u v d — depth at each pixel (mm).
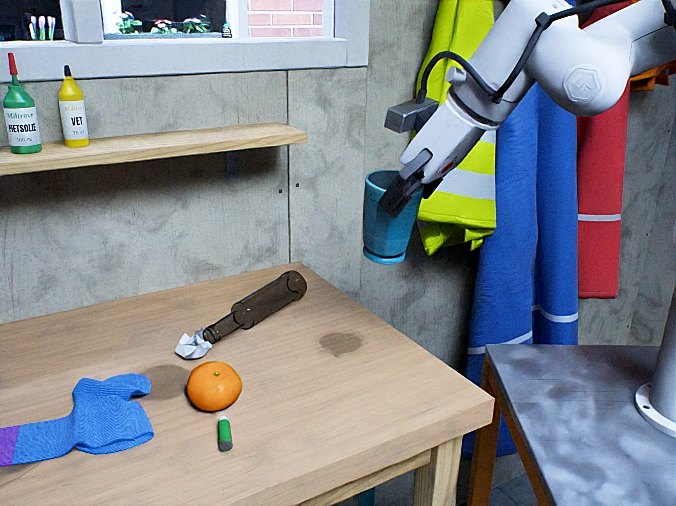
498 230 1383
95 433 745
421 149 753
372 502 1384
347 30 1160
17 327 1002
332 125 1215
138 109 1018
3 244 978
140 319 1034
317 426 781
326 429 776
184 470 704
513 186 1354
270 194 1194
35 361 909
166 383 863
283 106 1148
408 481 1698
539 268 1455
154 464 712
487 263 1411
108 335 983
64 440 736
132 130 1024
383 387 862
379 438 761
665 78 1545
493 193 1307
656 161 1810
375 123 1265
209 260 1172
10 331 990
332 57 1161
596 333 1942
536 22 628
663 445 744
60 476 692
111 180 1032
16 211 973
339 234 1308
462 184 1266
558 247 1381
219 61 1055
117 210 1053
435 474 882
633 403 822
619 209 1460
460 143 735
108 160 911
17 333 984
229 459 722
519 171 1341
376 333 1002
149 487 679
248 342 970
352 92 1214
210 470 705
